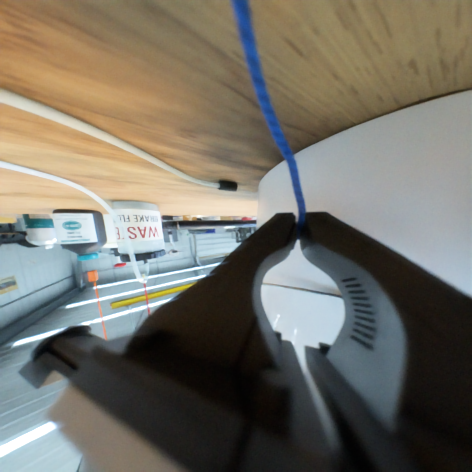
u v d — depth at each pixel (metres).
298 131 0.072
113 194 0.179
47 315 4.058
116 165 0.101
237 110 0.058
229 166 0.110
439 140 0.054
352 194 0.069
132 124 0.063
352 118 0.065
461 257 0.052
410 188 0.058
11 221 0.451
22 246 3.939
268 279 0.120
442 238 0.054
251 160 0.102
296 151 0.092
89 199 0.201
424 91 0.052
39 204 0.221
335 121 0.066
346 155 0.071
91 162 0.096
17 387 2.157
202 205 0.293
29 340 2.747
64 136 0.069
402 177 0.059
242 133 0.072
